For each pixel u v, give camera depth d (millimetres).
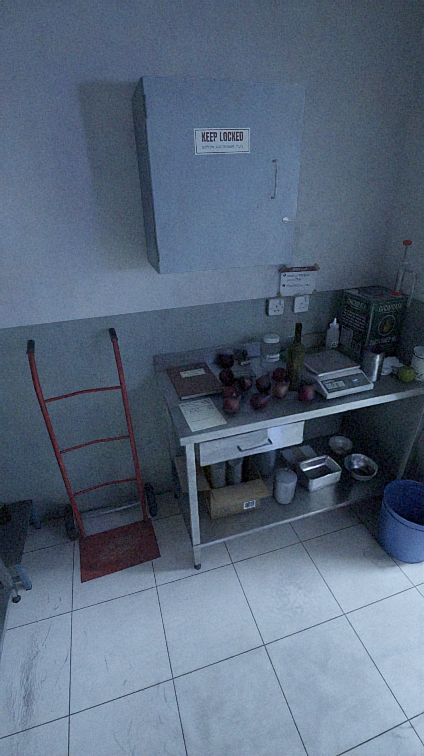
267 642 1496
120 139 1354
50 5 1124
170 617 1596
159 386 1747
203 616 1597
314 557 1841
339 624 1550
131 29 1213
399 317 1783
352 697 1318
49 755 1191
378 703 1299
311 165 1611
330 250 1836
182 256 1321
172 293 1694
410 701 1299
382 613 1584
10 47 1143
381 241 1902
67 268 1507
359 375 1633
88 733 1244
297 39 1369
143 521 2060
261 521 1812
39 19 1132
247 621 1574
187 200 1237
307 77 1441
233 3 1260
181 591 1701
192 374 1750
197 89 1097
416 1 1424
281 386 1539
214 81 1100
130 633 1540
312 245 1794
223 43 1308
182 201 1234
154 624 1571
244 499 1636
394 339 1842
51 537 1984
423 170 1610
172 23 1238
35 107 1234
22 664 1438
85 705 1316
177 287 1688
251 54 1349
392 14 1422
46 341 1620
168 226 1258
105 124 1318
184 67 1308
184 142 1153
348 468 2115
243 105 1154
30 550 1912
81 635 1535
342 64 1456
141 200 1473
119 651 1478
